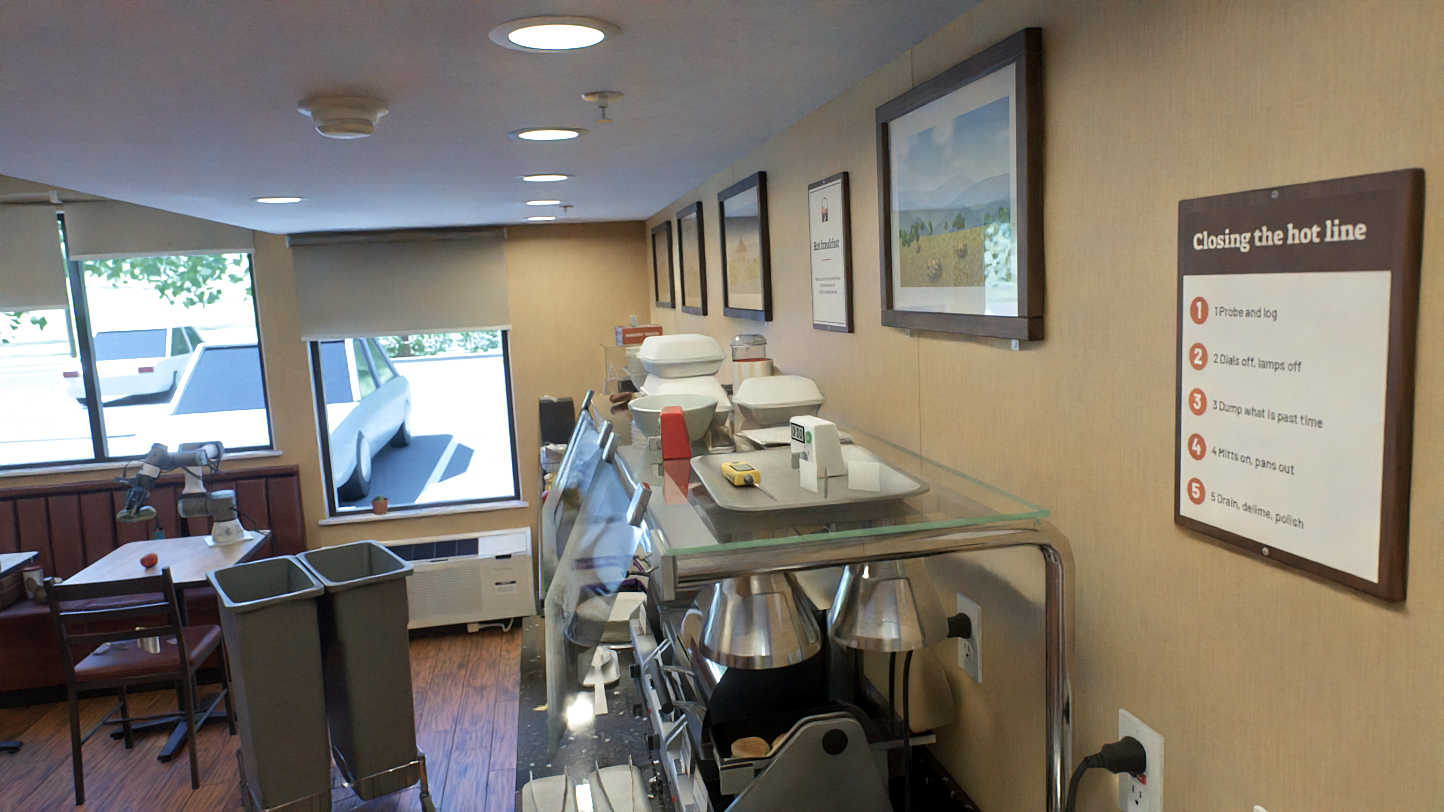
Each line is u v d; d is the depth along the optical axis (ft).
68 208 14.798
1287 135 2.477
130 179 8.163
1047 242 3.671
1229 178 2.693
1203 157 2.790
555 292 16.437
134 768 12.141
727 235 9.509
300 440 15.926
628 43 4.432
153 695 14.409
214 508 13.520
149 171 7.748
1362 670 2.371
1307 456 2.435
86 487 15.113
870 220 5.566
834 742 4.580
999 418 4.168
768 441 4.792
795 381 5.653
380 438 30.859
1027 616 4.053
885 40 4.624
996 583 4.317
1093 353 3.421
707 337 6.225
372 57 4.451
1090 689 3.609
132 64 4.357
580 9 3.853
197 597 14.282
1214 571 2.878
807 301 6.991
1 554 14.954
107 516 15.225
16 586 14.456
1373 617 2.327
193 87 4.873
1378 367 2.209
